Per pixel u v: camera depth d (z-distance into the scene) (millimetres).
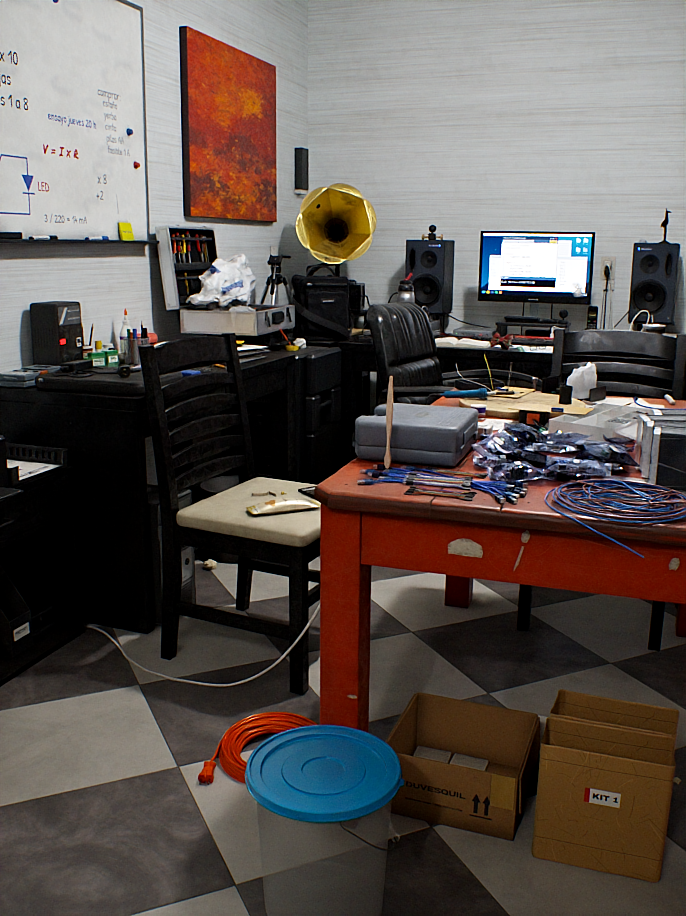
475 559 1594
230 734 2115
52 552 2677
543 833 1703
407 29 4646
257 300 4557
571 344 2989
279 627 2352
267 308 3826
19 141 2777
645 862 1646
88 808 1862
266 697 2345
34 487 2445
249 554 2343
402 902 1601
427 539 1615
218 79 3879
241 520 2343
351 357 4075
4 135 2711
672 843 1762
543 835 1704
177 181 3719
